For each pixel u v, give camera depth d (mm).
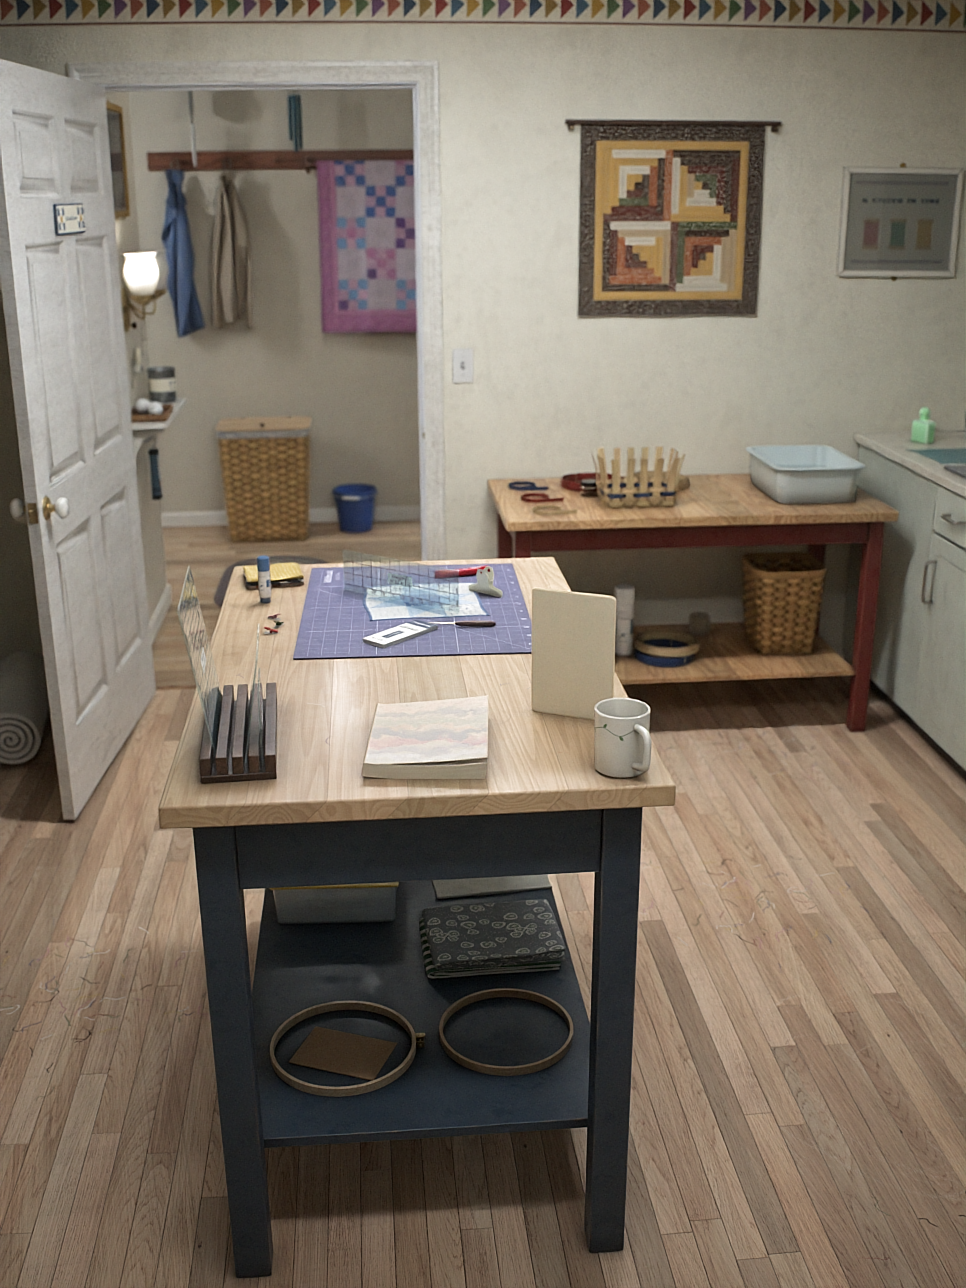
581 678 2114
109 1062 2715
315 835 1916
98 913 3285
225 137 6485
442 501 4583
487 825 1937
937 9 4217
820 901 3327
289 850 1920
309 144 6534
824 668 4319
